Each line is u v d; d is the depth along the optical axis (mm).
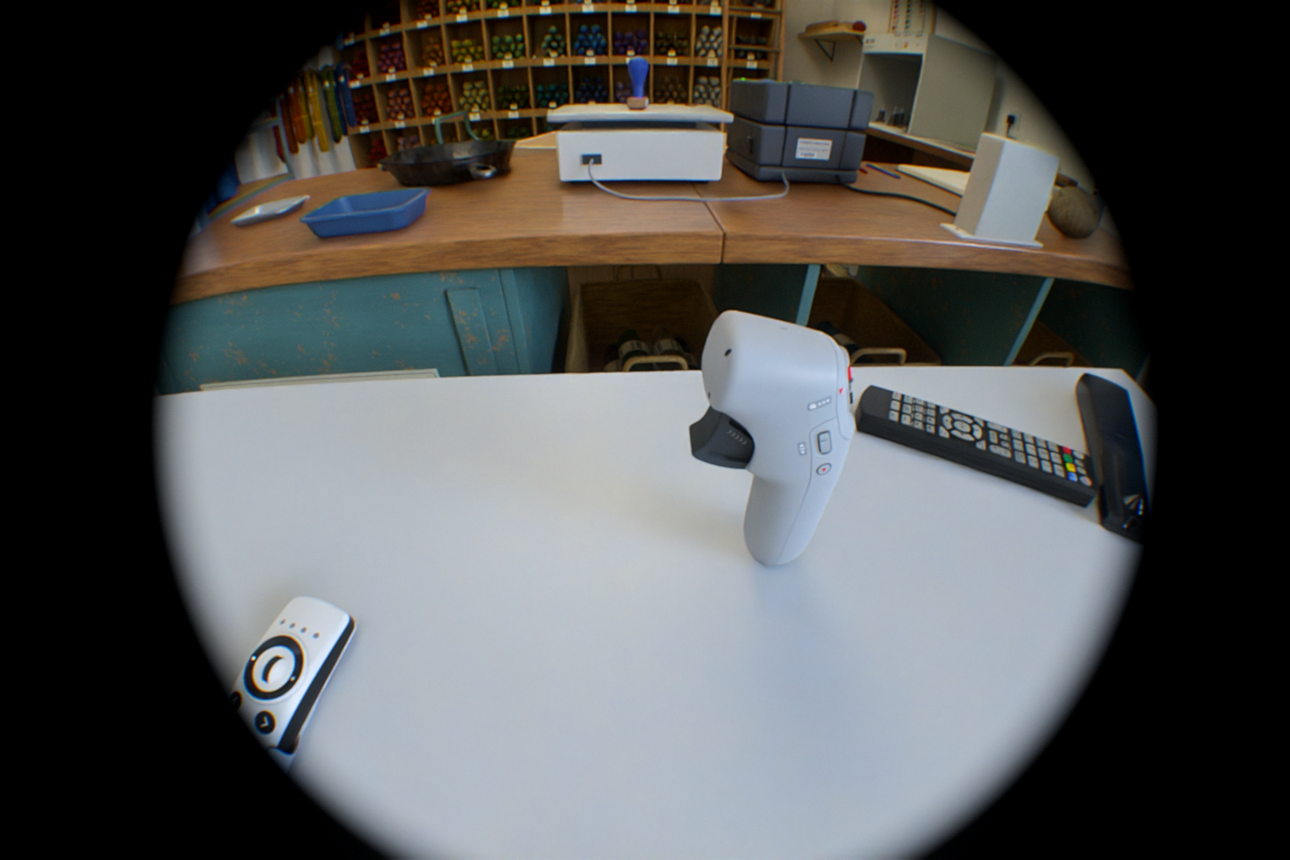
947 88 1632
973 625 236
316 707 195
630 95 3168
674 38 3134
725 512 300
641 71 613
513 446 348
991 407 397
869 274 1108
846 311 1141
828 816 170
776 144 680
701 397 401
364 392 401
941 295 842
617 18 3015
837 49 3075
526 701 208
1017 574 260
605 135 631
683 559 272
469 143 849
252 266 473
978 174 513
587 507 302
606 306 1091
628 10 2740
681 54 3005
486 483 317
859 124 667
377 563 264
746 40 3002
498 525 289
